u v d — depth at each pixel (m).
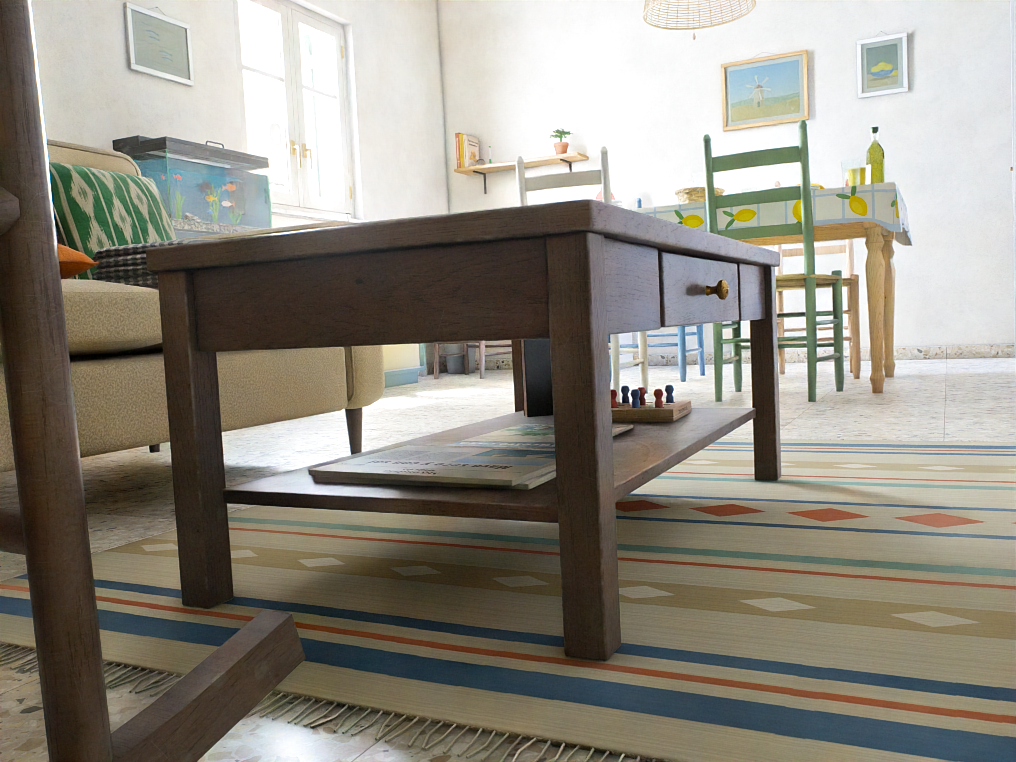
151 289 1.645
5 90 0.486
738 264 1.465
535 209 0.825
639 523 1.391
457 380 5.264
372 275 0.935
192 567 1.065
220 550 1.078
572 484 0.840
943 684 0.754
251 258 0.977
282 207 4.827
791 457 1.935
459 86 6.214
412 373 5.194
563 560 0.850
